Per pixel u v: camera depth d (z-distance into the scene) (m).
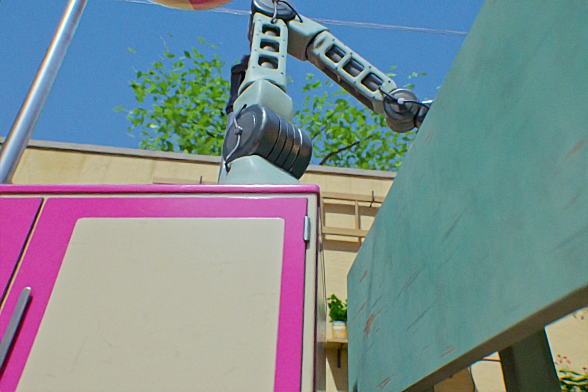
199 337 0.531
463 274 0.483
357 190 3.722
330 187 3.717
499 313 0.407
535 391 0.478
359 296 0.977
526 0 0.410
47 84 1.135
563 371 3.089
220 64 6.228
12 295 0.580
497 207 0.424
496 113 0.442
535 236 0.362
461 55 0.540
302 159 0.875
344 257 3.412
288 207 0.612
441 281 0.539
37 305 0.570
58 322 0.555
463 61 0.533
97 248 0.602
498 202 0.423
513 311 0.385
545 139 0.361
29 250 0.610
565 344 3.222
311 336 0.527
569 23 0.347
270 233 0.592
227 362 0.515
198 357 0.520
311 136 6.401
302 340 0.525
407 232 0.681
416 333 0.611
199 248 0.590
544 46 0.375
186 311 0.548
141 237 0.605
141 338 0.537
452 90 0.557
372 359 0.829
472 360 0.479
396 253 0.729
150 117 6.359
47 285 0.582
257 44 1.057
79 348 0.537
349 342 1.045
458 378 3.046
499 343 0.422
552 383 0.992
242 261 0.575
